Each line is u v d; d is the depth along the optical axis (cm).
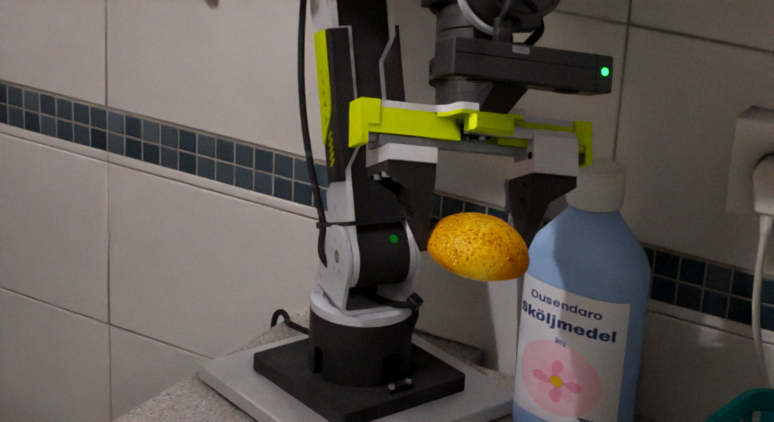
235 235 172.2
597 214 134.2
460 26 114.6
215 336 177.8
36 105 182.2
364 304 142.4
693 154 141.7
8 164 187.4
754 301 137.3
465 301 159.0
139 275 181.3
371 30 139.4
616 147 145.6
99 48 174.8
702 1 137.2
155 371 184.3
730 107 138.7
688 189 142.9
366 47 139.2
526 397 142.1
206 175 171.9
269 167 167.1
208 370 148.3
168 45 169.6
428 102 154.7
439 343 160.2
